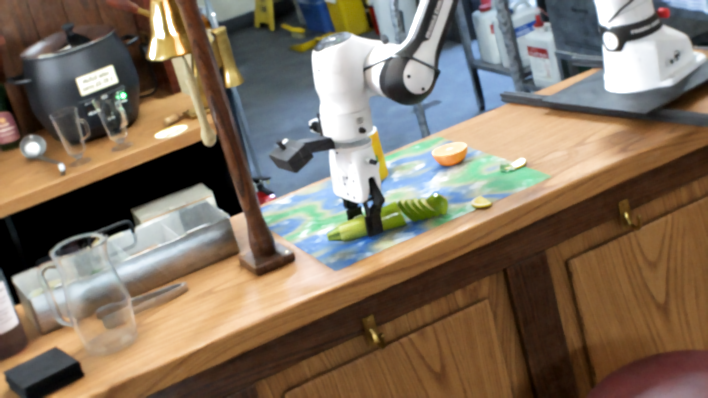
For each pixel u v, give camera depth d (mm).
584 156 2620
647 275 2747
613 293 2720
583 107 2813
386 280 2392
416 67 2355
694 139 2617
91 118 3799
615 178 2556
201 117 2549
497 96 6625
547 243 2620
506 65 6170
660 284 2766
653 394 2362
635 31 2769
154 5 2460
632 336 2763
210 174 4165
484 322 2602
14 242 3624
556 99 2891
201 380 2369
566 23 5523
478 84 6440
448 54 7538
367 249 2466
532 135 2802
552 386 2697
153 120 3938
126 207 4235
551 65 5783
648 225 2723
